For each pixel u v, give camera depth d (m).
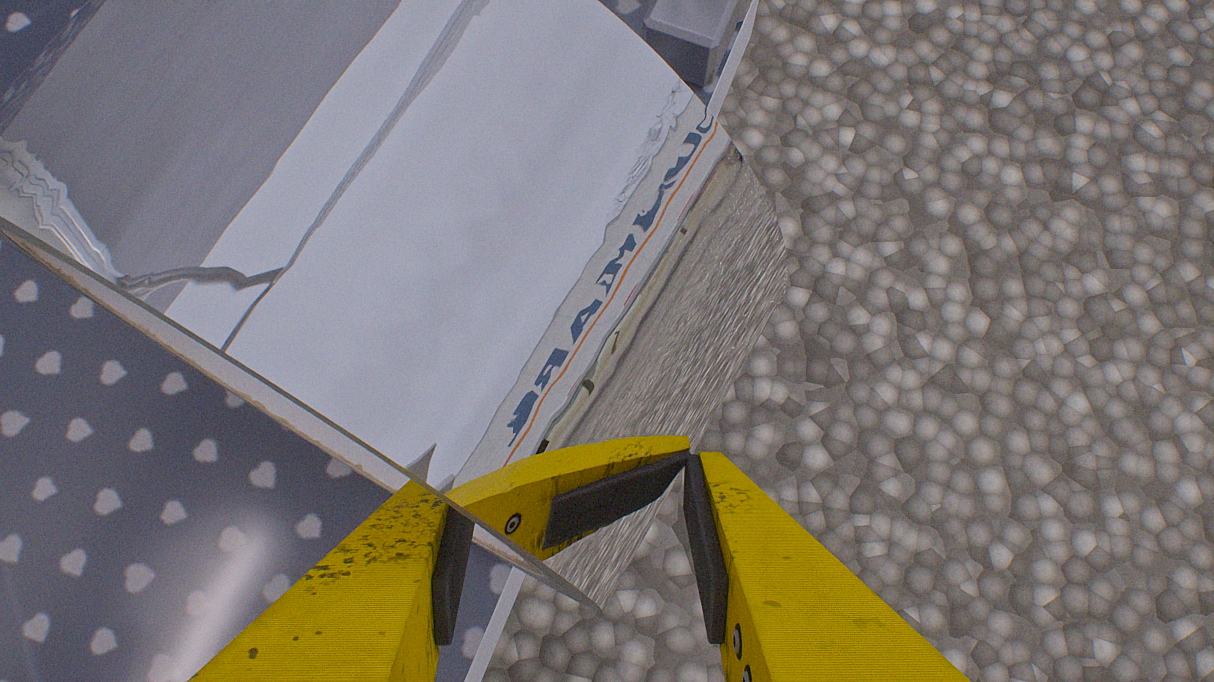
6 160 0.105
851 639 0.095
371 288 0.099
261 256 0.097
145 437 0.203
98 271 0.096
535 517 0.110
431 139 0.103
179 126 0.101
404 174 0.102
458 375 0.102
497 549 0.167
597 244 0.110
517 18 0.108
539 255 0.107
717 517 0.123
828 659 0.091
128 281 0.095
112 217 0.098
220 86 0.102
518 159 0.106
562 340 0.109
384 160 0.101
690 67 0.223
